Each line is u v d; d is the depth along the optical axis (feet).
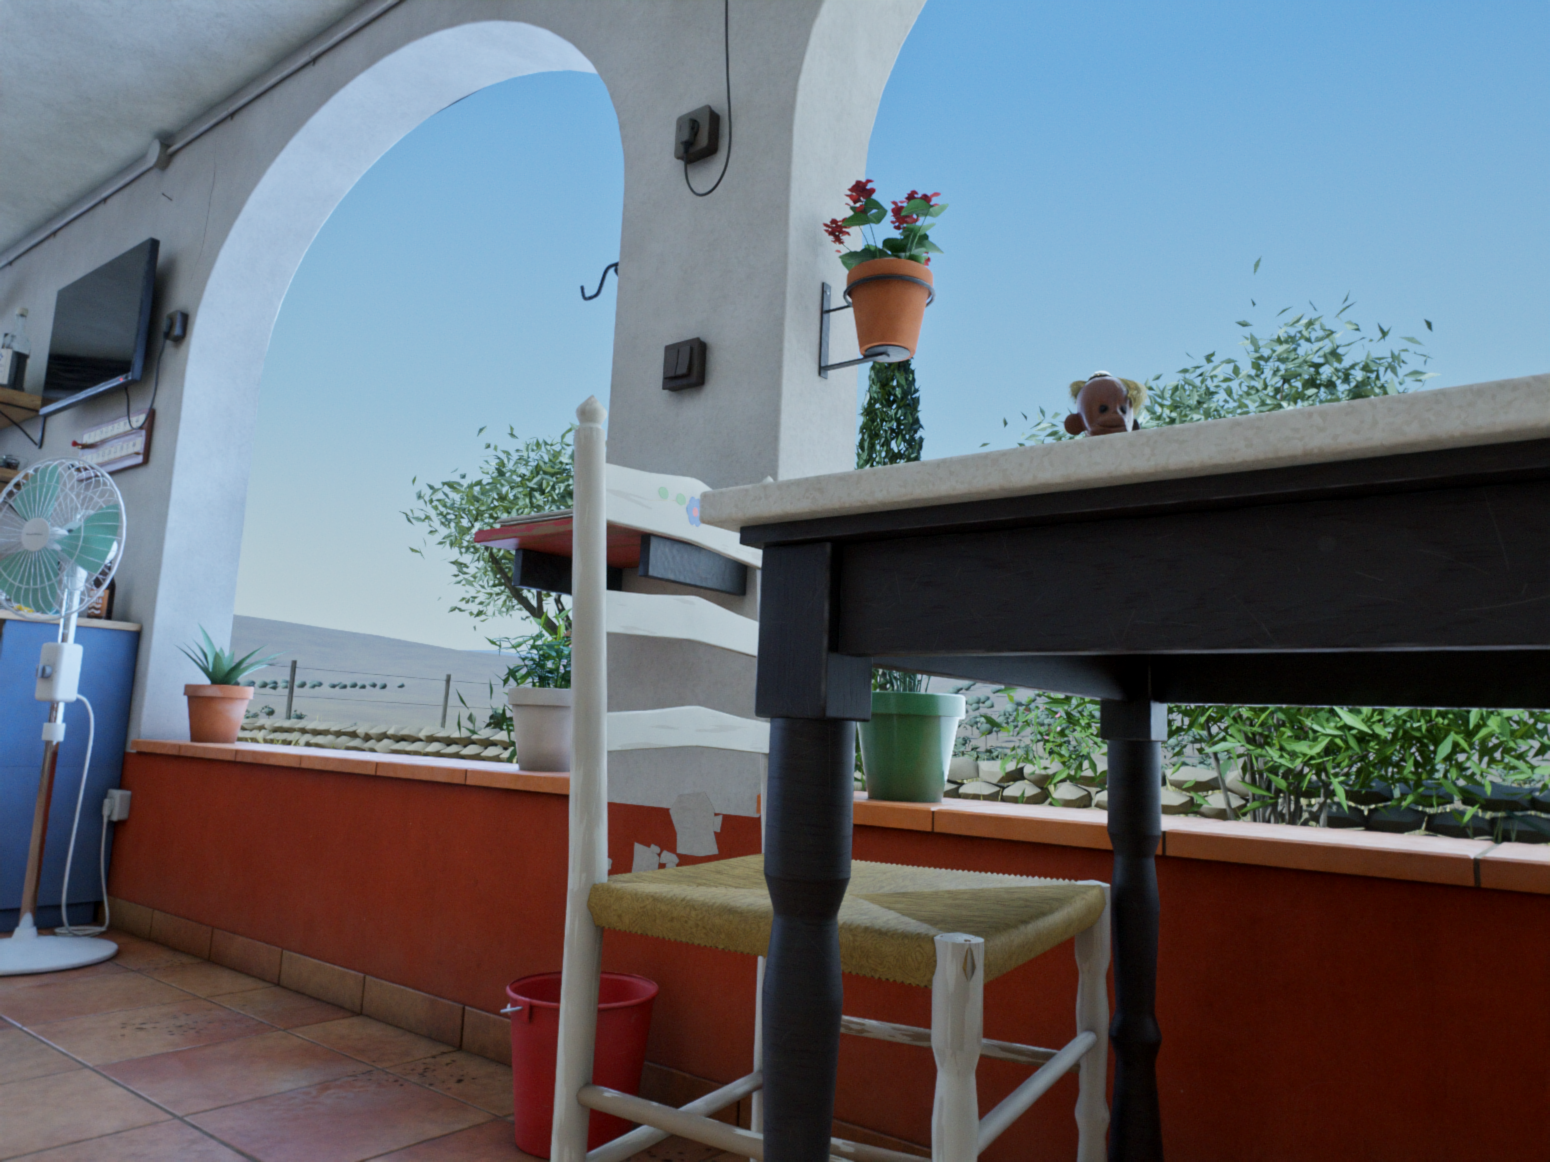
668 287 6.180
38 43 9.734
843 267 6.080
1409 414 1.462
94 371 10.779
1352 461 1.557
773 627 2.213
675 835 5.555
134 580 10.180
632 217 6.464
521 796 6.337
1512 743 14.778
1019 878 3.708
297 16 9.199
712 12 6.283
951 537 2.030
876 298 5.472
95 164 11.865
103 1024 6.508
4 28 9.538
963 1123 2.388
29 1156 4.568
